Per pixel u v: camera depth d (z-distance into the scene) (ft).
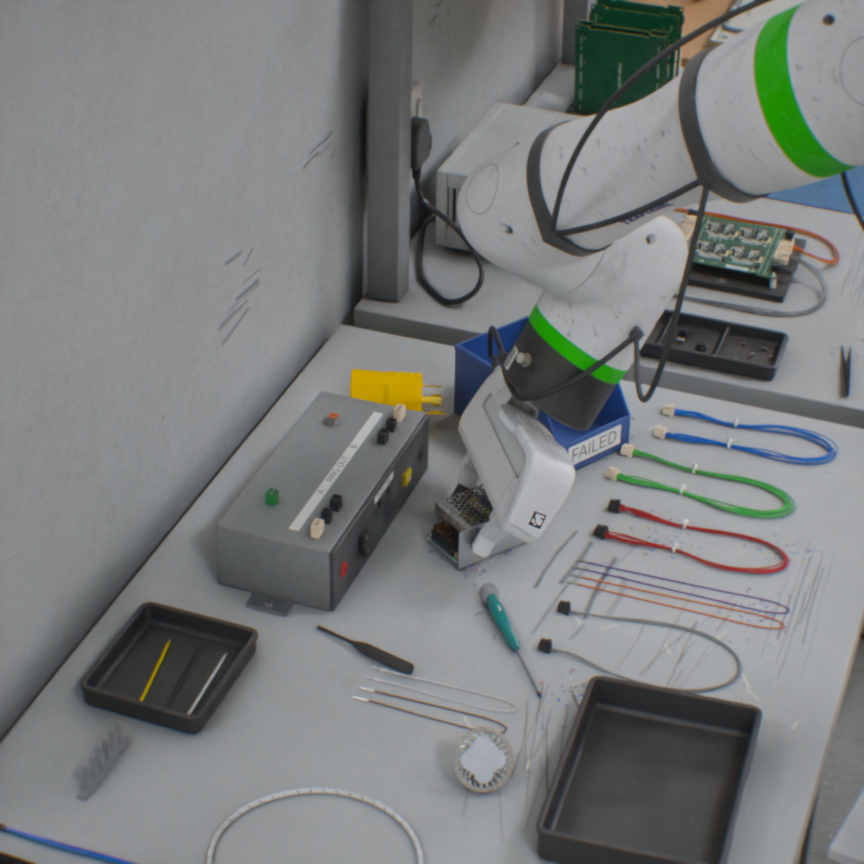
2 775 5.252
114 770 5.291
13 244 5.104
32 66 5.032
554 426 6.864
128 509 6.066
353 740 5.433
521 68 9.491
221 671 5.664
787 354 7.382
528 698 5.609
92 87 5.373
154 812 5.153
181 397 6.315
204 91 6.085
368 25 7.378
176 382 6.259
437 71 8.263
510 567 6.162
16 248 5.123
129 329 5.866
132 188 5.724
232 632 5.767
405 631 5.868
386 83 7.273
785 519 6.422
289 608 5.941
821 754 5.407
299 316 7.206
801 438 6.862
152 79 5.722
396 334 7.599
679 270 5.900
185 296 6.215
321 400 6.600
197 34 5.962
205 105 6.111
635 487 6.571
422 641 5.828
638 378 5.638
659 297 5.878
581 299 5.824
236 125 6.368
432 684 5.655
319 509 6.040
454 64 8.470
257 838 5.081
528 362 5.957
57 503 5.595
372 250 7.595
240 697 5.581
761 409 7.027
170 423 6.266
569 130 5.423
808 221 8.407
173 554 6.178
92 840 5.048
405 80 7.303
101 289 5.643
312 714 5.526
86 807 5.158
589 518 6.406
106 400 5.795
